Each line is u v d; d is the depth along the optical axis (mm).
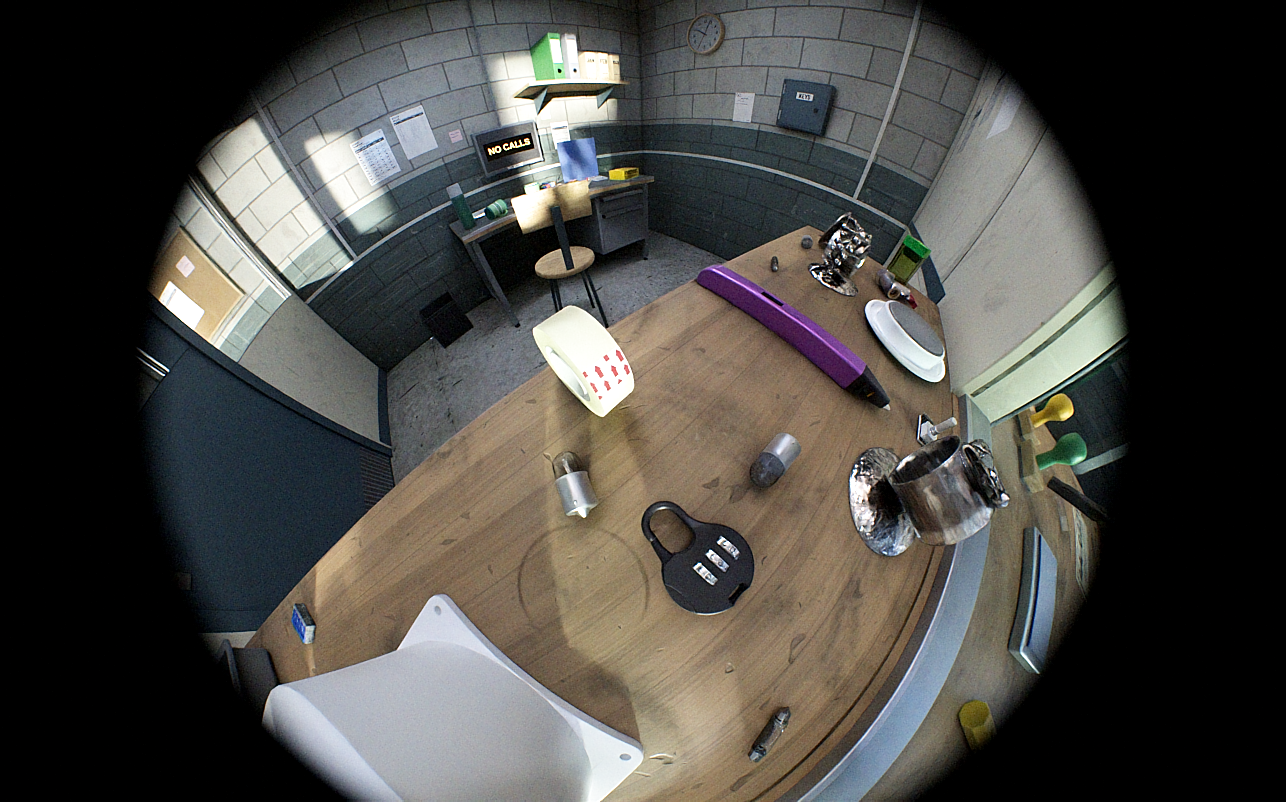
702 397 131
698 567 78
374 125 399
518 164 1106
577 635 72
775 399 128
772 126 834
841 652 53
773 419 121
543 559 90
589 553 92
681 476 109
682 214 1903
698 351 149
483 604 77
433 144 713
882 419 114
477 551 91
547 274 1009
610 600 81
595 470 113
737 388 133
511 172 1176
